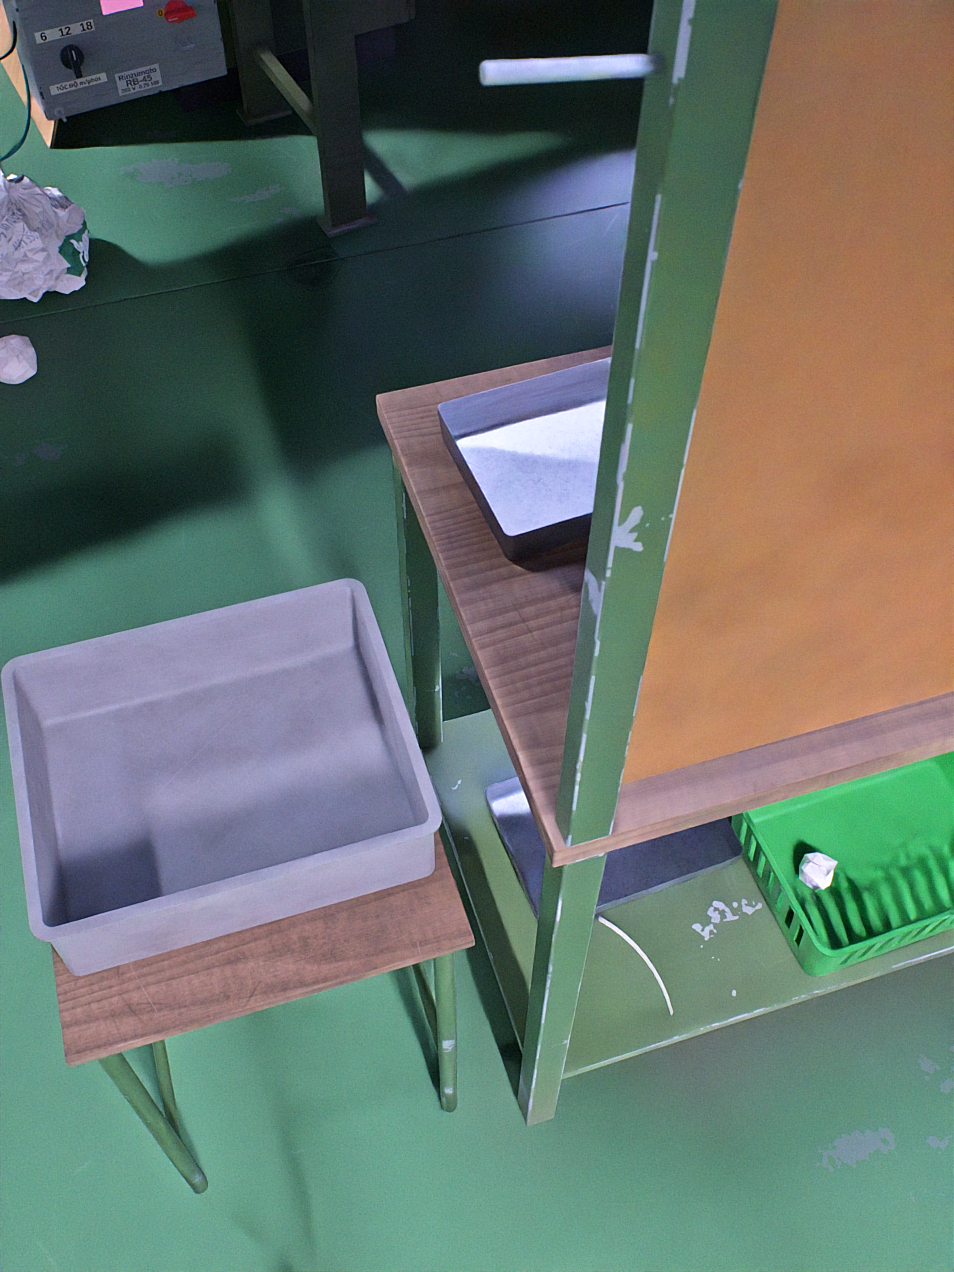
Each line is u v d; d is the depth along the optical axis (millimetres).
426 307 2686
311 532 2306
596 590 763
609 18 3409
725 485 726
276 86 2905
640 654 820
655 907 1688
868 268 623
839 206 585
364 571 2252
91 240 2819
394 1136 1674
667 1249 1594
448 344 2616
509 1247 1594
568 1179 1643
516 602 1174
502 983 1625
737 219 572
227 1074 1721
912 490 790
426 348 2608
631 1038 1583
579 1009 1605
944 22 523
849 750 1080
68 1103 1697
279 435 2455
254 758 1322
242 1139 1671
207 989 1177
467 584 1187
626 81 3221
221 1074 1721
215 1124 1682
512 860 1702
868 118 550
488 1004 1781
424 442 1298
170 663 1334
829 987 1624
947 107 559
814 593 851
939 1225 1612
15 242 2562
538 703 1107
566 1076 1566
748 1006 1608
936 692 1035
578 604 1173
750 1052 1743
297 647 1380
